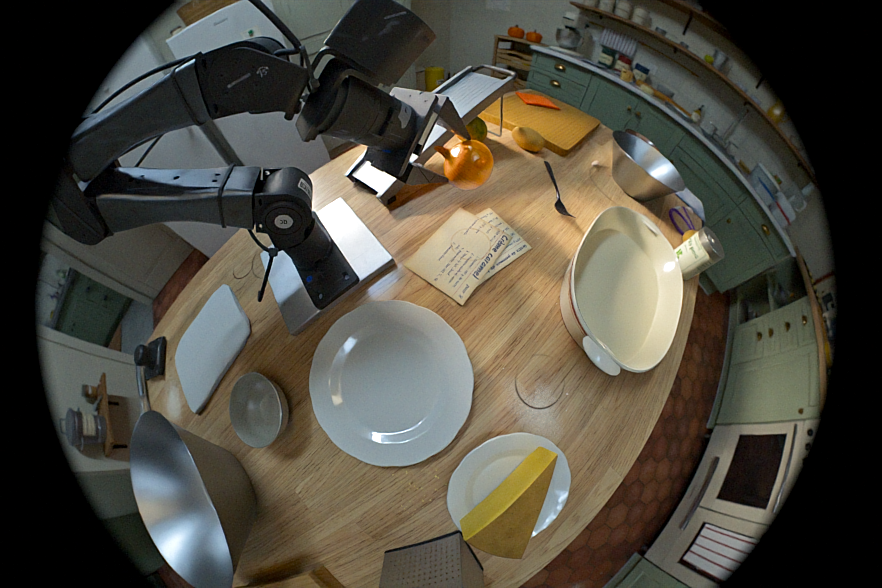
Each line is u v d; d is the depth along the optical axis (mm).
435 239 340
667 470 717
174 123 66
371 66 106
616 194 398
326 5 560
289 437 239
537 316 297
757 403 427
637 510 656
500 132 445
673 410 854
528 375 269
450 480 211
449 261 325
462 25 1336
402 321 282
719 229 781
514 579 158
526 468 202
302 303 293
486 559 176
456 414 238
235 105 85
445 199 377
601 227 340
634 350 264
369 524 199
